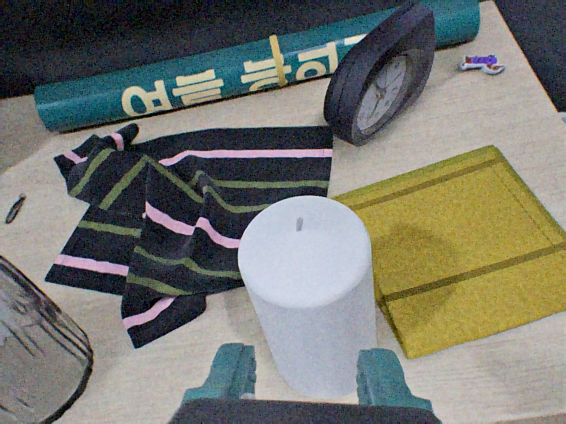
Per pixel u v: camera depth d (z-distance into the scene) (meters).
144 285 0.430
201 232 0.451
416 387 0.381
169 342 0.426
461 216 0.443
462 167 0.471
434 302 0.404
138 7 0.575
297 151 0.519
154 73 0.546
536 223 0.431
